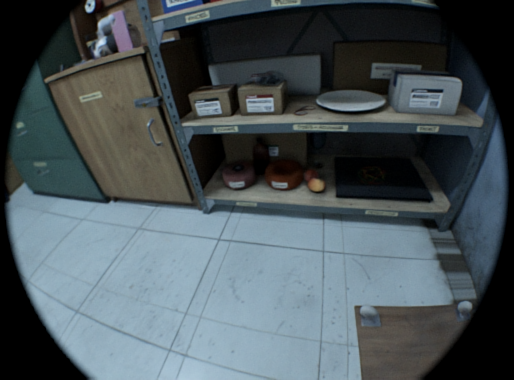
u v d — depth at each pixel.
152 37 0.737
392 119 0.722
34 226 1.337
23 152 1.359
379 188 1.003
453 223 0.915
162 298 0.862
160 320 0.788
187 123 0.927
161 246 1.089
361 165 1.169
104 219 1.314
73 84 0.929
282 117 0.843
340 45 0.880
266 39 1.076
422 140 1.162
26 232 1.292
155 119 0.945
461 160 0.872
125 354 0.690
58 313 0.816
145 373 0.639
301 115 0.836
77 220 1.337
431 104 0.705
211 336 0.729
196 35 1.105
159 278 0.940
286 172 1.105
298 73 0.994
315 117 0.804
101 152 1.154
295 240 1.022
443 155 1.028
